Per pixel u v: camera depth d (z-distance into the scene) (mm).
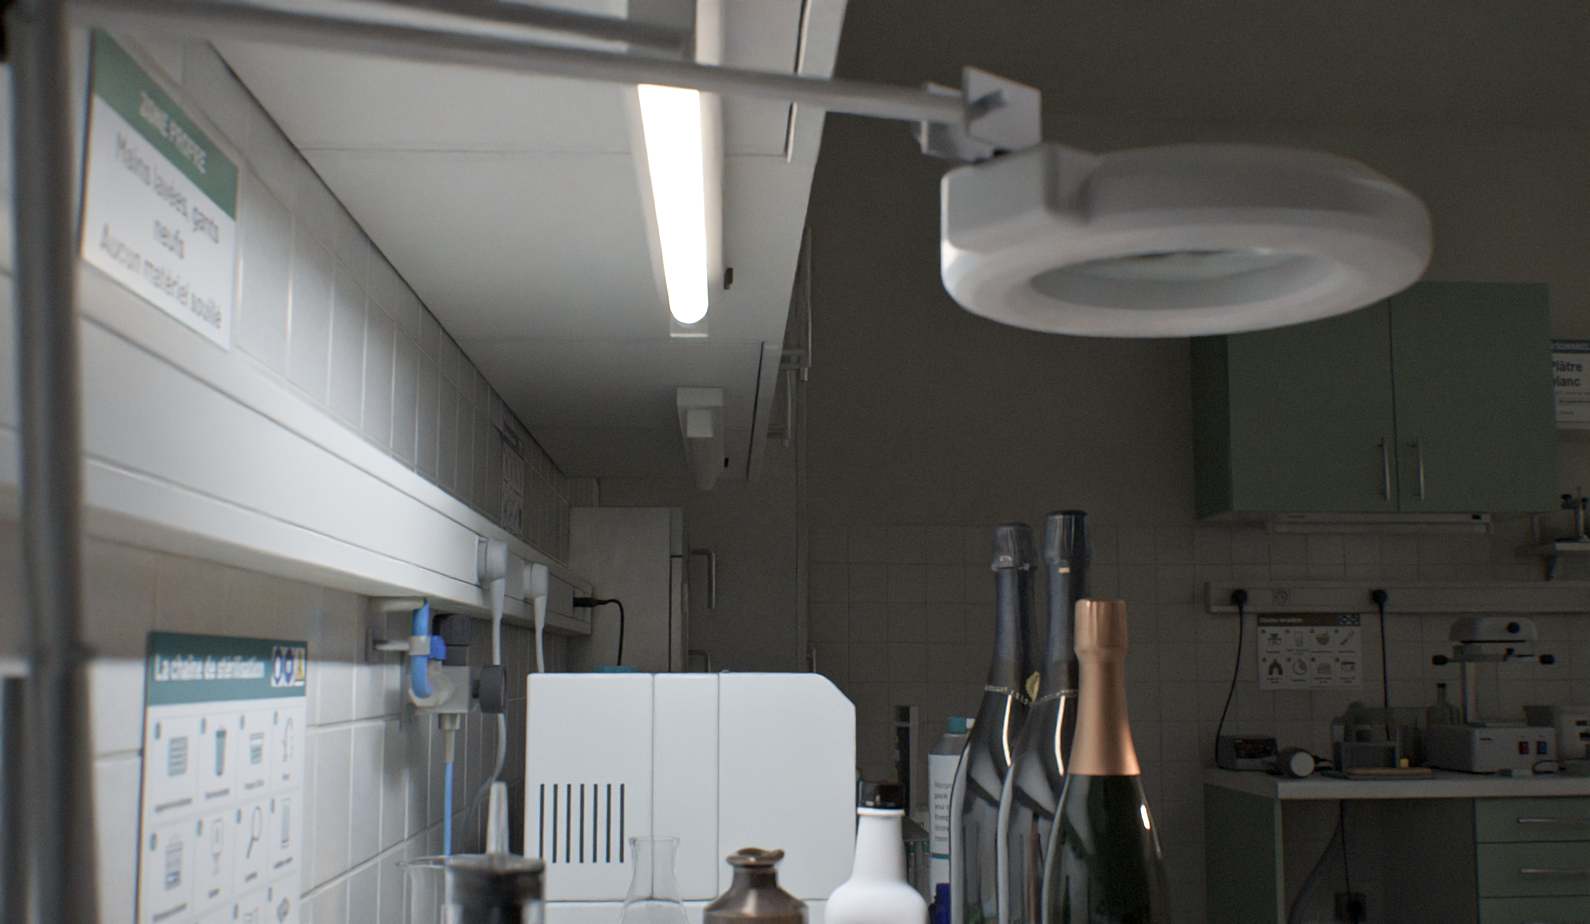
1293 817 4502
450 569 1338
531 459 2316
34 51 409
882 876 1110
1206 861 4461
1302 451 4292
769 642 3549
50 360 386
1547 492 4315
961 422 4598
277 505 817
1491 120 4758
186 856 822
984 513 4569
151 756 771
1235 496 4267
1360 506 4282
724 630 3547
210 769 861
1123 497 4596
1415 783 3911
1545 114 4703
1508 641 4197
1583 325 4735
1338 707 4547
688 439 2179
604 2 803
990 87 623
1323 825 4504
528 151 1039
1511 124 4793
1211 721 4524
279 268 1000
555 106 953
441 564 1295
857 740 4463
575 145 1024
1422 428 4318
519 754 2194
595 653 2849
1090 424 4617
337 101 942
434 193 1127
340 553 950
